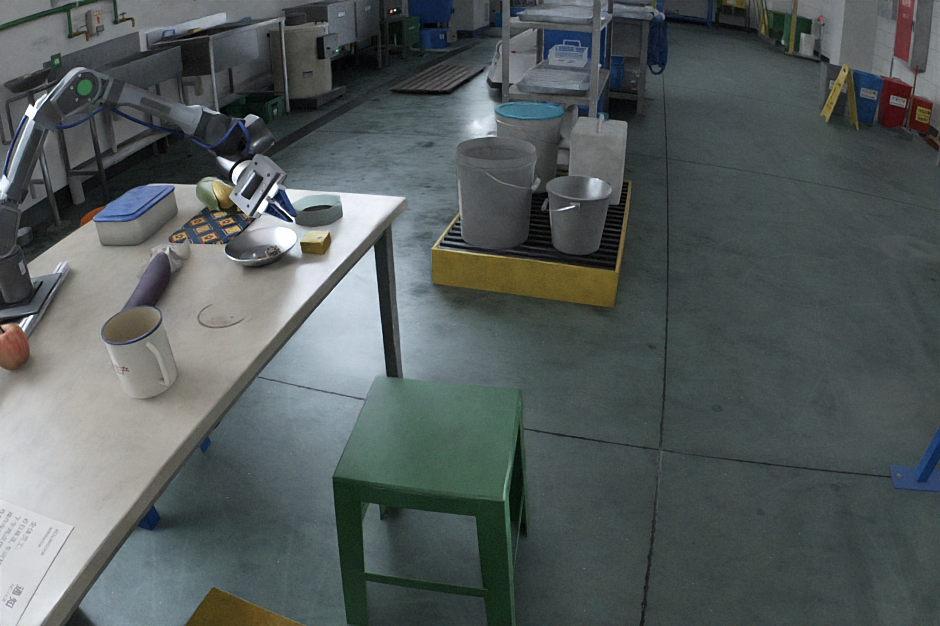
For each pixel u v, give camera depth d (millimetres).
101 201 3423
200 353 799
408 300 2365
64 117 801
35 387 723
